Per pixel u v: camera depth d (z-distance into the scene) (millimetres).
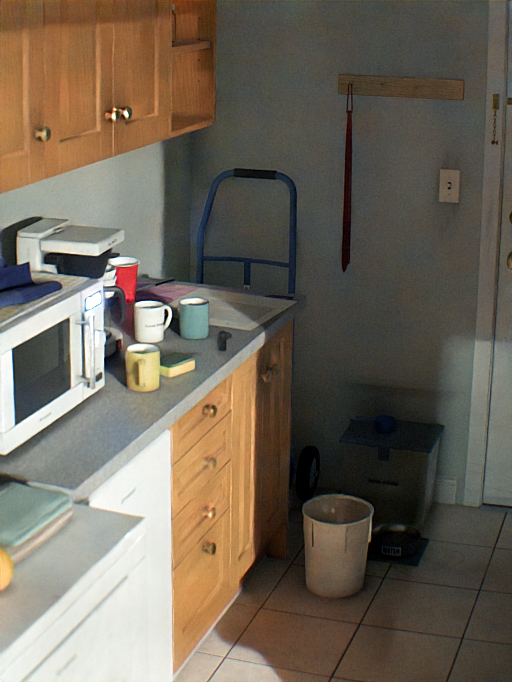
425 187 4162
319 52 4234
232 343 3214
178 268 4383
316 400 4385
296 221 4119
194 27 3715
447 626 3371
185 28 3725
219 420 3152
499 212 4085
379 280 4254
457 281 4160
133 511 2599
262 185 4360
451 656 3200
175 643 2915
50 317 2549
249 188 4378
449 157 4122
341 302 4311
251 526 3467
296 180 4315
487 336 4128
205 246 4462
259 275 4404
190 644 3206
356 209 4254
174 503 2866
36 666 1757
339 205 4273
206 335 3258
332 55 4220
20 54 2604
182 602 2969
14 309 2510
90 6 2899
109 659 1997
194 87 3737
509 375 4136
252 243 4398
